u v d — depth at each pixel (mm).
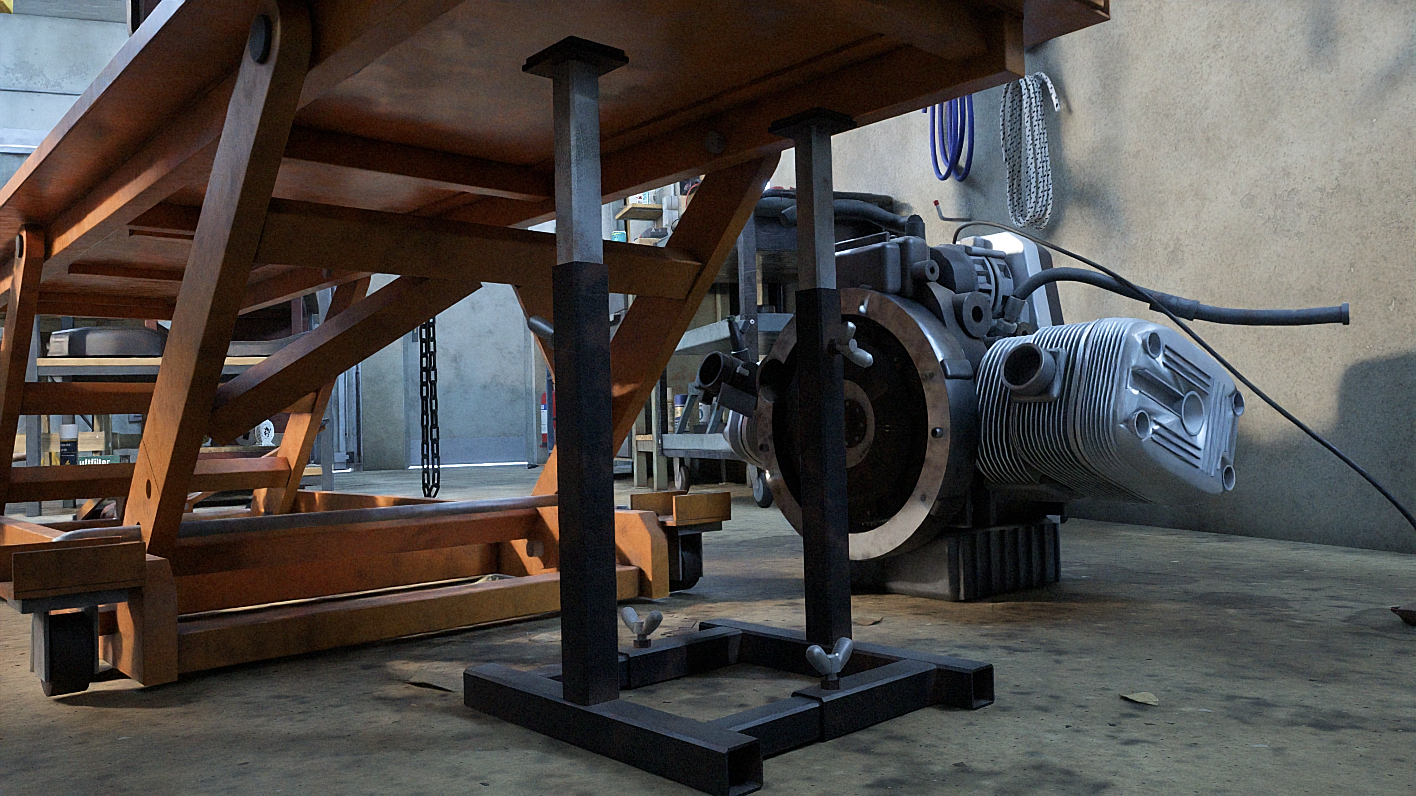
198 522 1043
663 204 4717
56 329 4614
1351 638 952
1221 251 1808
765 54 912
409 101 1010
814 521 867
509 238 971
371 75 934
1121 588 1272
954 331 1194
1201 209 1849
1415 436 1485
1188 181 1876
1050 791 585
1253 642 949
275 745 717
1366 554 1503
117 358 3305
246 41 846
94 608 860
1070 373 1065
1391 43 1507
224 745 720
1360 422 1565
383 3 677
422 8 664
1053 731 698
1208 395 1088
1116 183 2050
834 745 682
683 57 913
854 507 1261
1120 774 609
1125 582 1317
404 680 873
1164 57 1925
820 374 862
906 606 1192
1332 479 1612
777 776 625
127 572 852
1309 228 1642
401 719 775
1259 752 641
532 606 1156
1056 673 857
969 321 1205
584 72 710
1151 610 1121
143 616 872
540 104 1032
